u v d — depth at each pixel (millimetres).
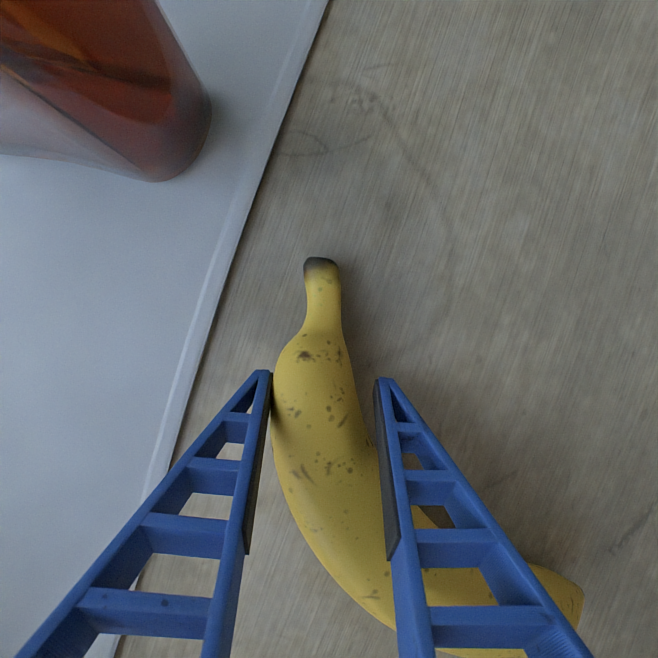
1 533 138
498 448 142
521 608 66
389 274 137
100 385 135
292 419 108
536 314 139
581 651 61
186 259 133
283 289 137
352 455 108
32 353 134
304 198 135
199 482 92
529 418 141
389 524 85
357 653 146
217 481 91
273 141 131
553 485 143
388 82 133
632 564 146
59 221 131
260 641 145
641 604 147
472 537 78
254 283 137
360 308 138
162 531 76
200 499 141
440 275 138
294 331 138
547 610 66
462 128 135
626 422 142
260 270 136
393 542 80
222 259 133
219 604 64
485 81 134
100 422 136
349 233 136
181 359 135
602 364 141
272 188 135
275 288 137
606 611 147
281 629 145
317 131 134
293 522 142
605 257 138
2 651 141
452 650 109
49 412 135
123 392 135
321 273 125
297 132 134
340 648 146
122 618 64
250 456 92
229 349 138
